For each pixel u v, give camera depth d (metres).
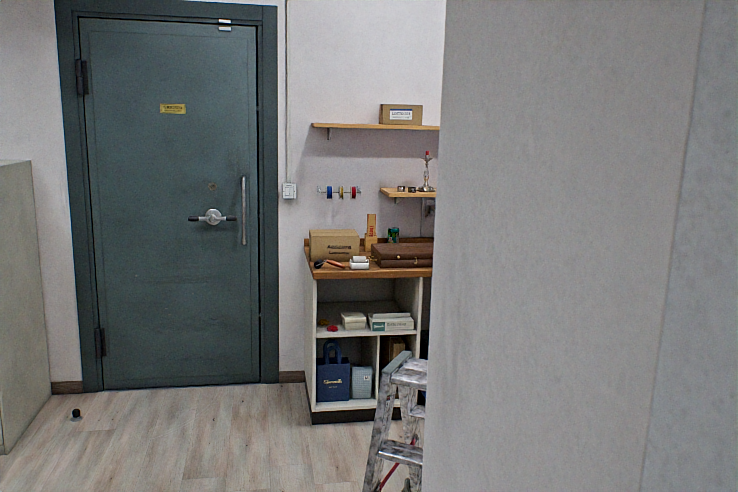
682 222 0.434
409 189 3.265
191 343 3.483
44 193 3.182
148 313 3.404
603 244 0.534
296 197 3.413
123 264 3.325
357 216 3.496
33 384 3.121
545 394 0.646
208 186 3.313
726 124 0.392
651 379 0.470
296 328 3.575
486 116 0.804
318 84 3.304
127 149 3.204
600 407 0.541
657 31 0.459
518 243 0.709
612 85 0.518
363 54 3.311
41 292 3.249
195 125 3.237
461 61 0.901
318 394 3.128
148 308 3.399
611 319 0.523
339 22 3.255
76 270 3.285
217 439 2.978
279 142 3.333
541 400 0.655
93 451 2.845
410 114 3.241
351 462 2.809
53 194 3.191
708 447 0.411
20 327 2.960
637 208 0.485
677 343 0.440
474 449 0.863
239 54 3.200
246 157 3.317
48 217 3.210
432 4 3.318
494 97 0.776
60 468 2.703
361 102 3.363
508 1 0.730
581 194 0.569
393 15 3.295
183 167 3.271
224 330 3.500
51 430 3.022
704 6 0.411
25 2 2.983
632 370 0.494
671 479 0.448
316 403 3.127
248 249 3.425
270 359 3.580
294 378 3.626
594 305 0.549
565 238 0.600
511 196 0.727
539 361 0.659
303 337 3.594
